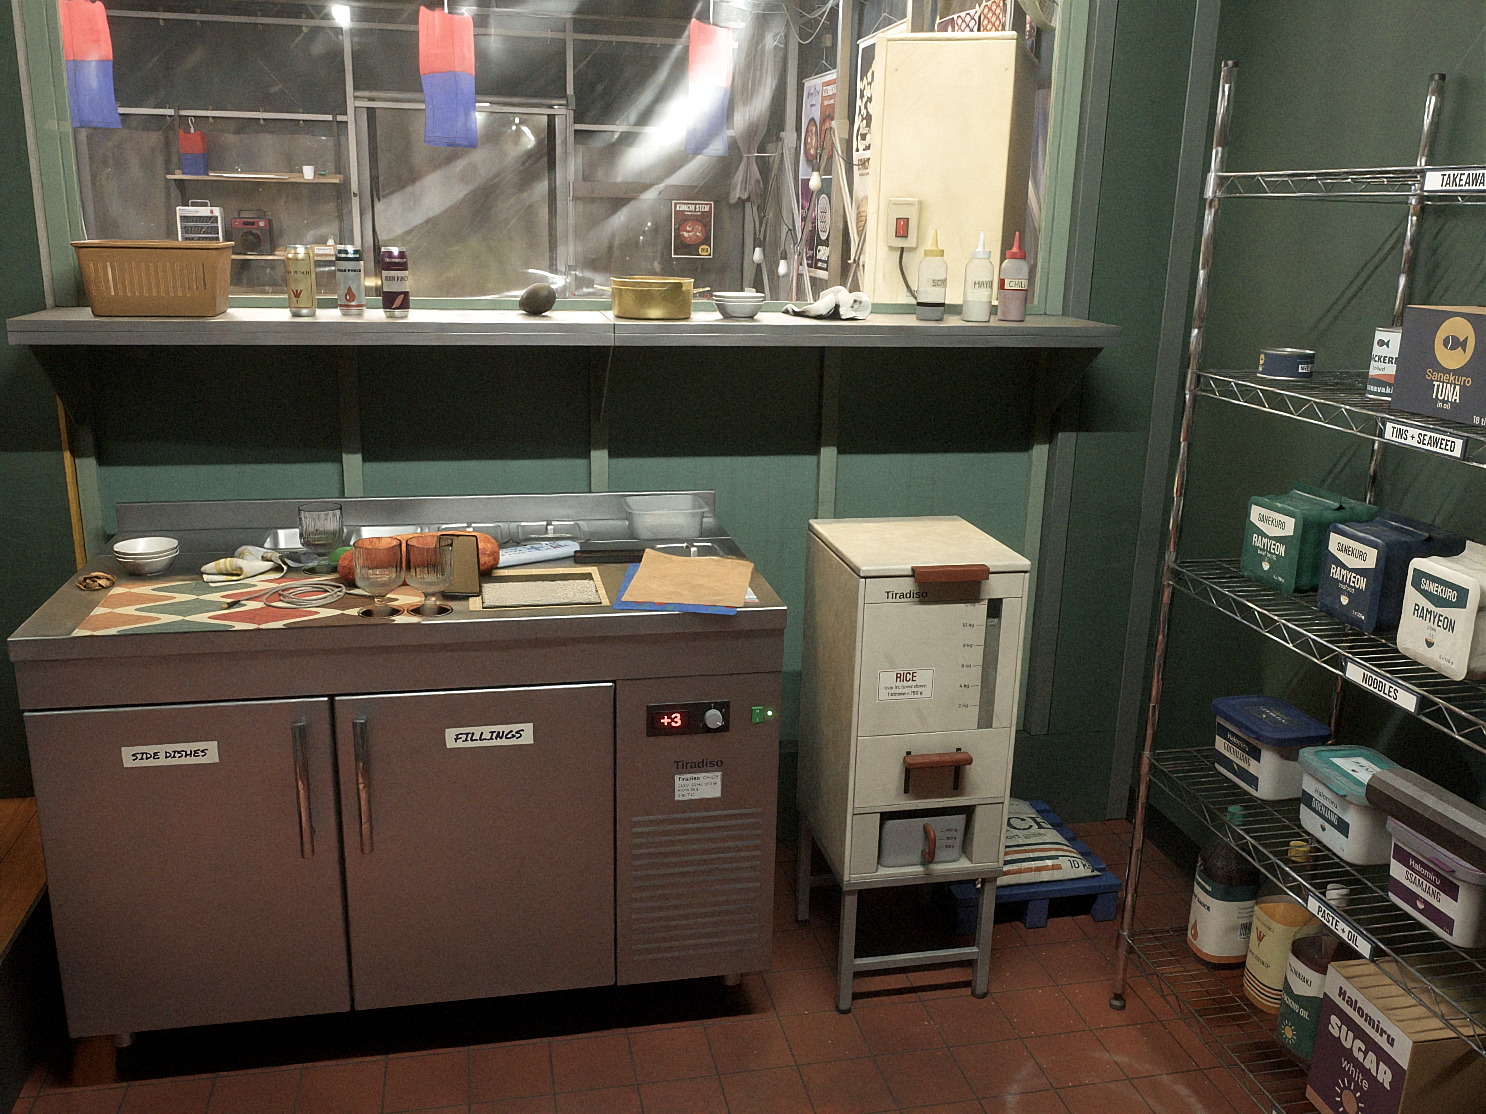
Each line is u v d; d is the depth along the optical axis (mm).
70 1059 2305
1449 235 2179
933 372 2975
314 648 2049
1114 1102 2269
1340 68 2435
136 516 2580
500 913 2257
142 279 2322
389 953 2233
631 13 7336
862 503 3026
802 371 2908
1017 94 3256
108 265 2453
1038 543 3124
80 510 2640
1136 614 3190
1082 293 2928
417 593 2221
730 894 2353
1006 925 2833
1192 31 2816
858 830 2393
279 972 2199
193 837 2101
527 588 2245
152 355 2606
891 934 2786
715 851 2322
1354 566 1938
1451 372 1684
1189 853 3052
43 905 2364
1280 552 2111
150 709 2030
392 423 2745
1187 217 2932
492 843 2218
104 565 2344
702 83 5571
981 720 2388
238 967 2180
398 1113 2194
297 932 2186
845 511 3022
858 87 5635
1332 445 2498
